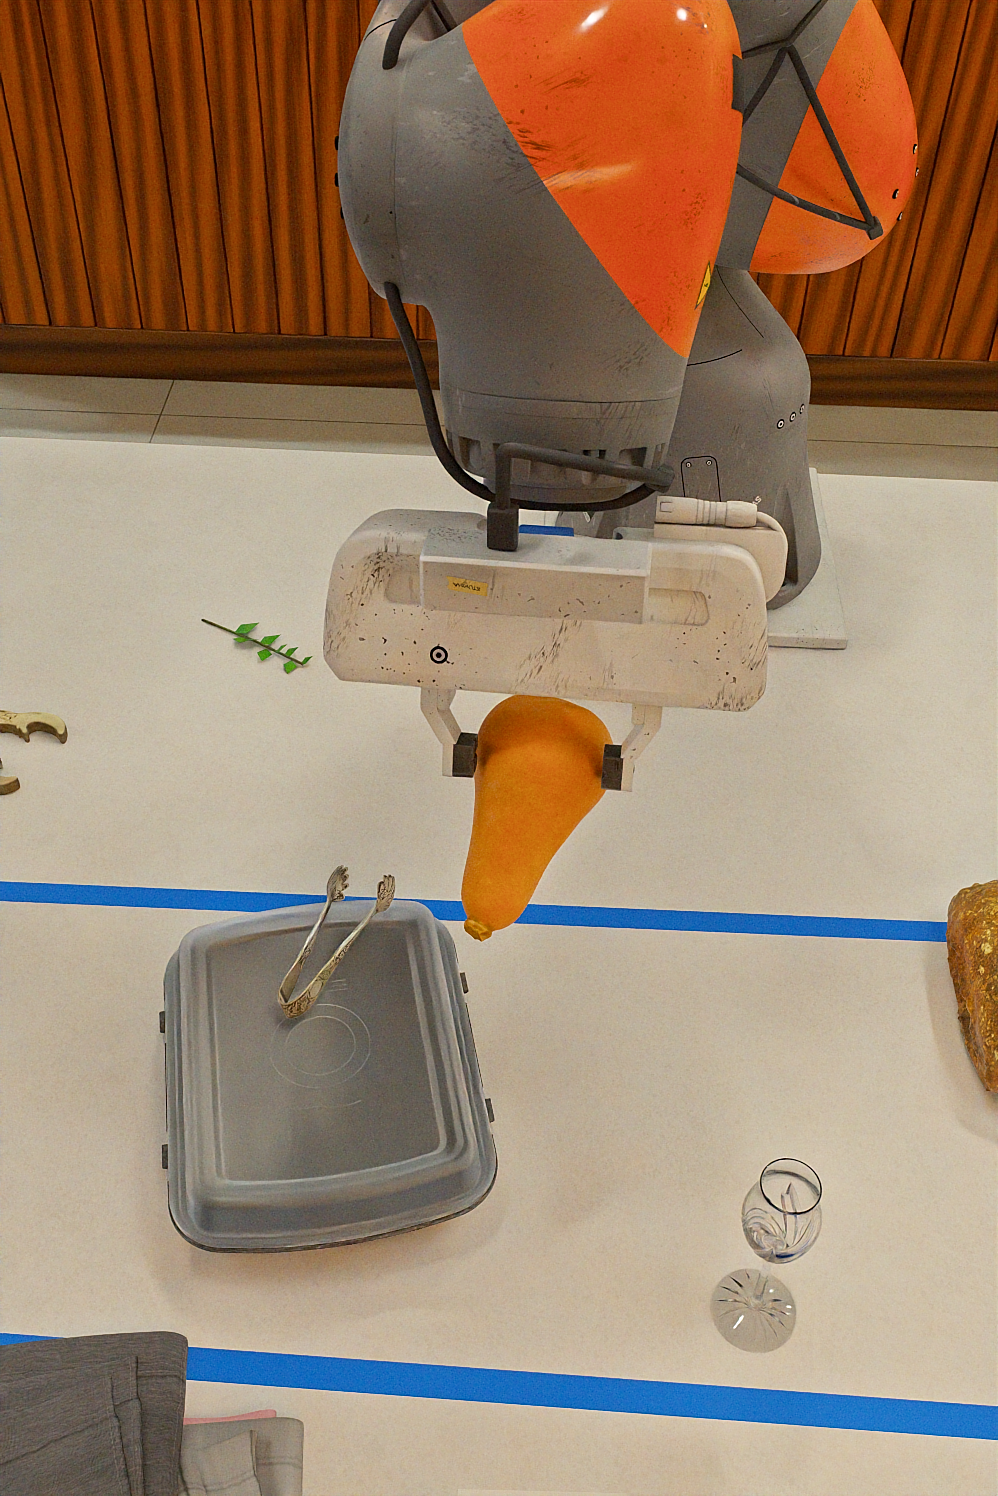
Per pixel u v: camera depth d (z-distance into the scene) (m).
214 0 2.541
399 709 1.206
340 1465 0.778
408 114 0.568
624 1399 0.806
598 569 0.573
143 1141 0.915
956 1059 0.970
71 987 0.999
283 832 1.105
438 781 1.147
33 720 1.170
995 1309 0.847
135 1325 0.831
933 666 1.258
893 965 1.025
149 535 1.373
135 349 3.000
